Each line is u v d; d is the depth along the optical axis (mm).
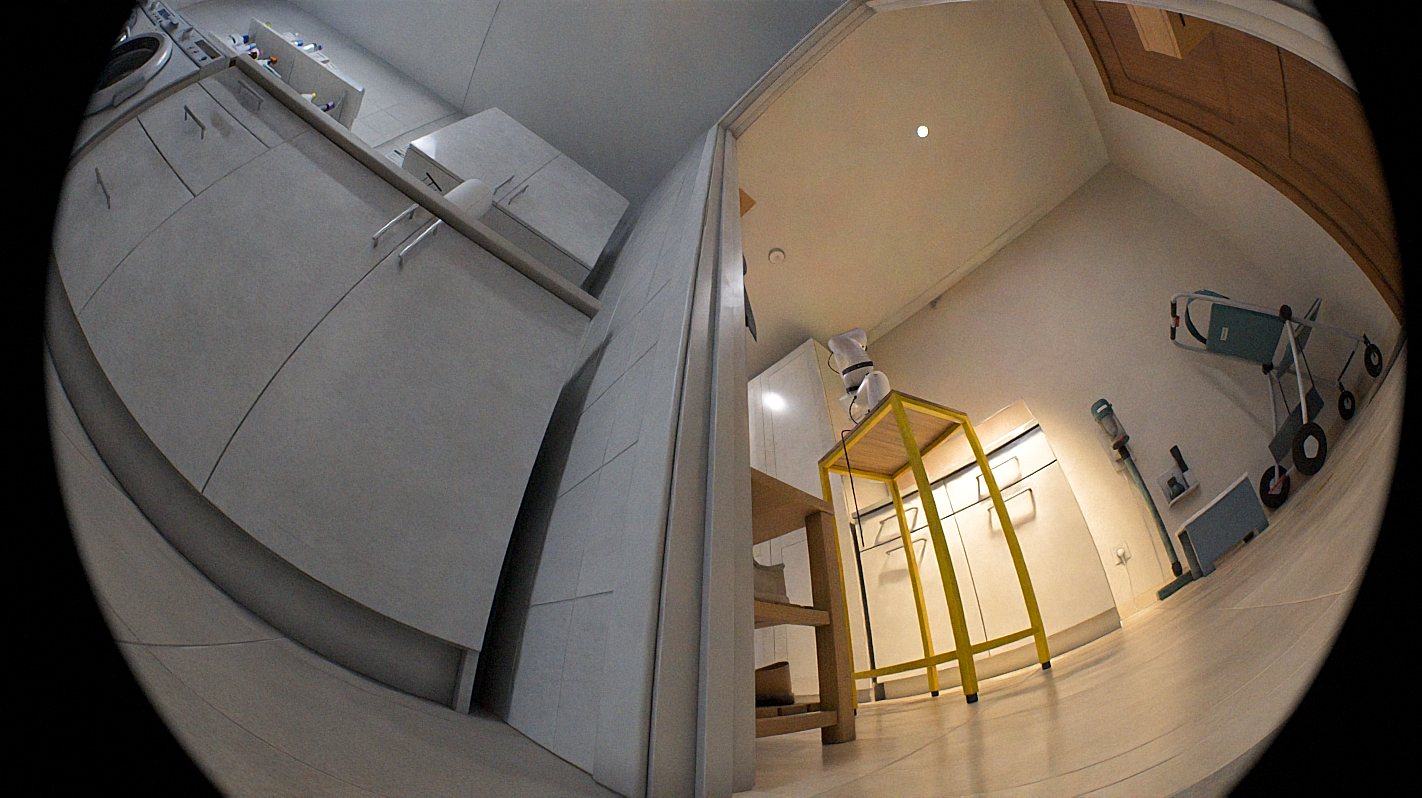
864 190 2325
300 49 839
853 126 2061
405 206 700
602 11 1628
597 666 302
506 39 1672
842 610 576
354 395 457
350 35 1392
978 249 2548
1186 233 1267
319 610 281
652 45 1777
